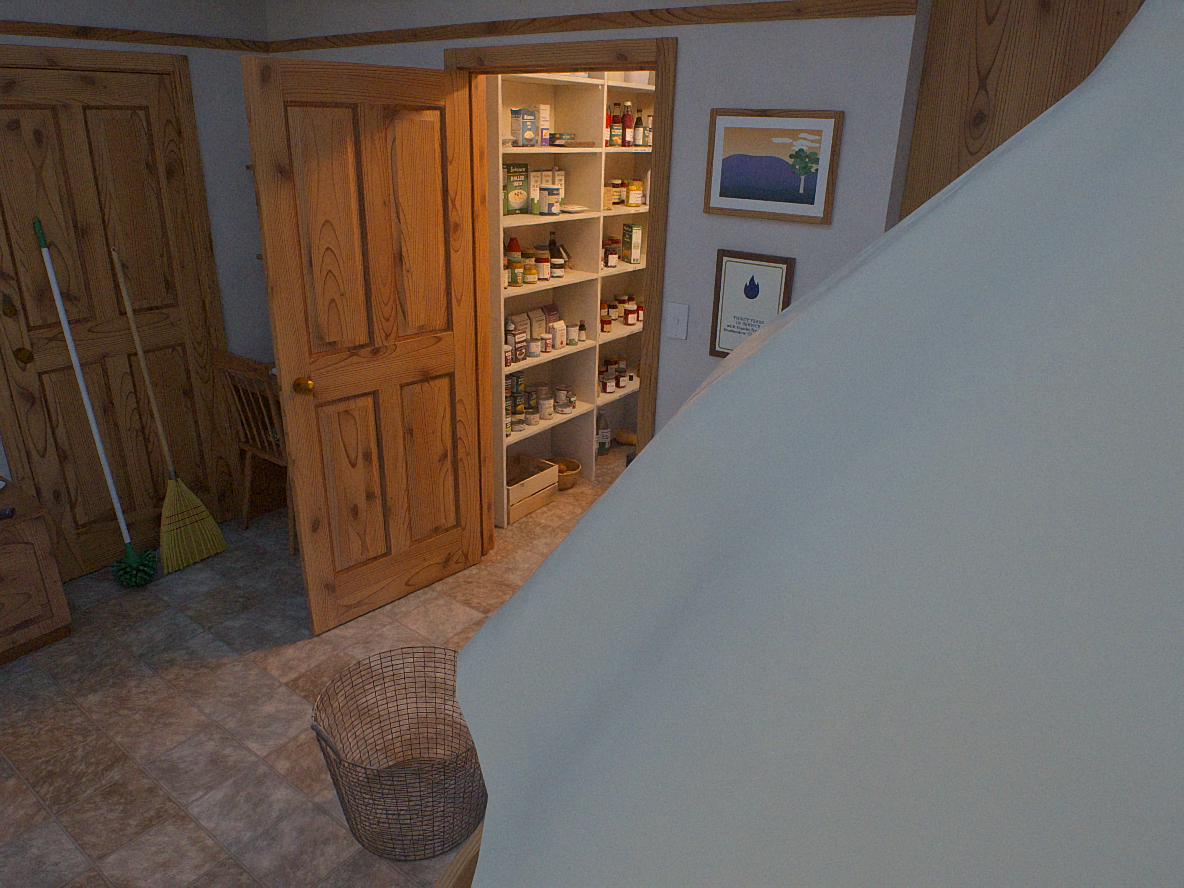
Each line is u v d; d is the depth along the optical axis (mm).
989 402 93
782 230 2277
